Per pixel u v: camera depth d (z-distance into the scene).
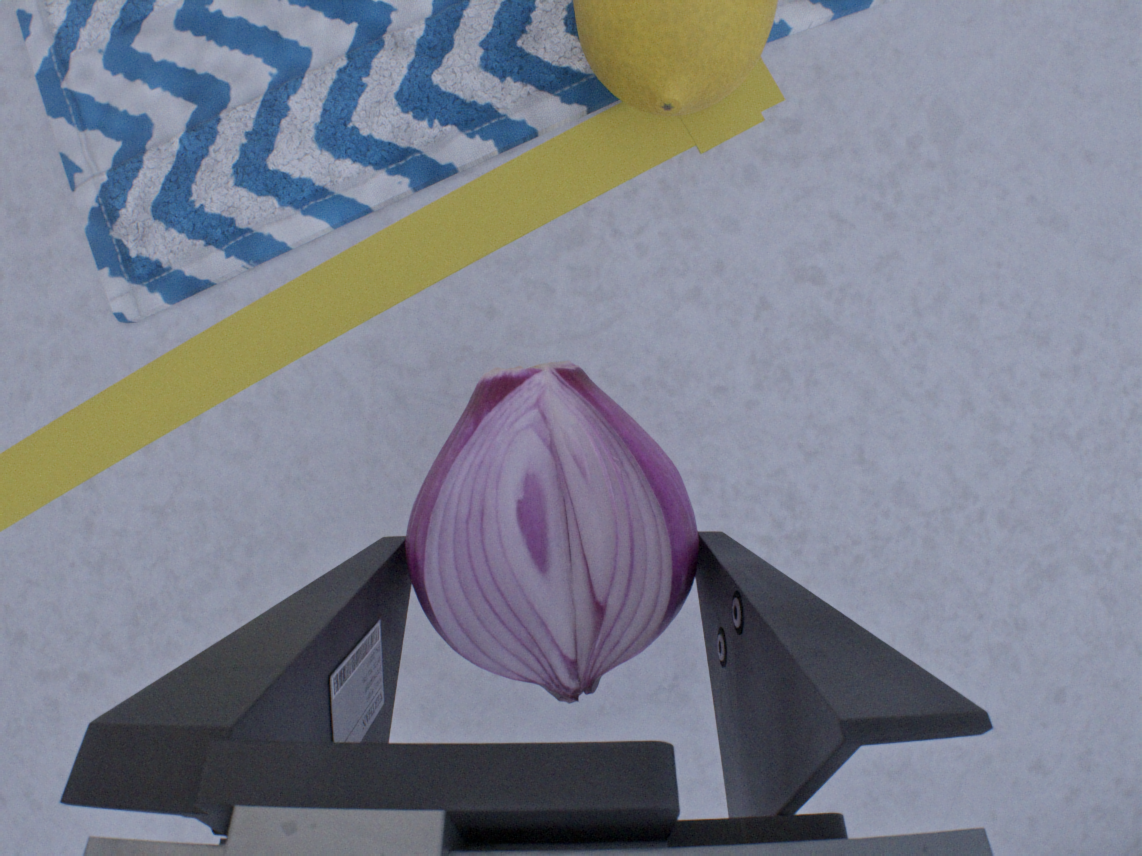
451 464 0.154
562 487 0.167
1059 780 0.204
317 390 0.210
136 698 0.087
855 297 0.206
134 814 0.212
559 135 0.208
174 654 0.211
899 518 0.206
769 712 0.110
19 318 0.213
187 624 0.211
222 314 0.211
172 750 0.078
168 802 0.074
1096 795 0.204
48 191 0.213
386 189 0.206
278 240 0.206
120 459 0.212
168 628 0.211
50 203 0.213
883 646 0.101
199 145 0.207
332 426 0.210
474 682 0.209
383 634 0.148
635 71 0.164
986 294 0.205
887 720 0.080
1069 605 0.204
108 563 0.212
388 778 0.072
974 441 0.205
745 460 0.207
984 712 0.080
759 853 0.071
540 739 0.208
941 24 0.206
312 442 0.210
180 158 0.207
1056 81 0.205
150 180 0.207
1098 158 0.204
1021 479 0.205
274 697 0.092
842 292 0.206
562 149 0.208
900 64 0.206
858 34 0.206
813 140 0.207
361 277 0.210
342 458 0.210
